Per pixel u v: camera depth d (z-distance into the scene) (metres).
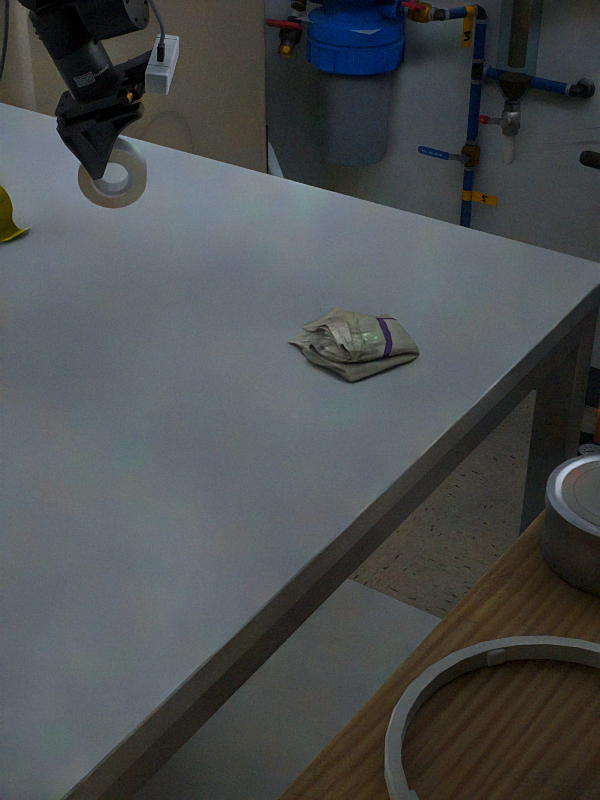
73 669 0.943
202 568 1.040
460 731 0.842
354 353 1.281
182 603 1.004
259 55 2.656
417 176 2.853
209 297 1.436
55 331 1.369
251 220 1.610
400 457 1.174
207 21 2.486
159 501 1.116
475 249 1.542
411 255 1.528
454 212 2.837
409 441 1.196
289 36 2.650
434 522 2.492
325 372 1.300
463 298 1.436
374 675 1.812
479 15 2.550
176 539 1.072
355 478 1.146
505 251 1.538
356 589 1.967
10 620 0.987
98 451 1.180
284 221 1.608
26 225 1.595
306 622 1.904
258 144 2.752
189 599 1.008
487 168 2.738
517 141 2.667
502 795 0.797
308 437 1.201
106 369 1.303
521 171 2.692
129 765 0.901
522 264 1.509
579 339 1.503
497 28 2.583
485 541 2.443
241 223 1.602
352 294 1.443
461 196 2.808
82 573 1.034
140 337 1.359
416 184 2.864
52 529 1.082
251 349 1.338
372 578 2.351
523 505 1.667
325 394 1.265
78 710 0.909
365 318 1.356
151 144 1.827
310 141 2.989
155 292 1.445
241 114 2.669
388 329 1.332
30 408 1.241
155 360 1.319
